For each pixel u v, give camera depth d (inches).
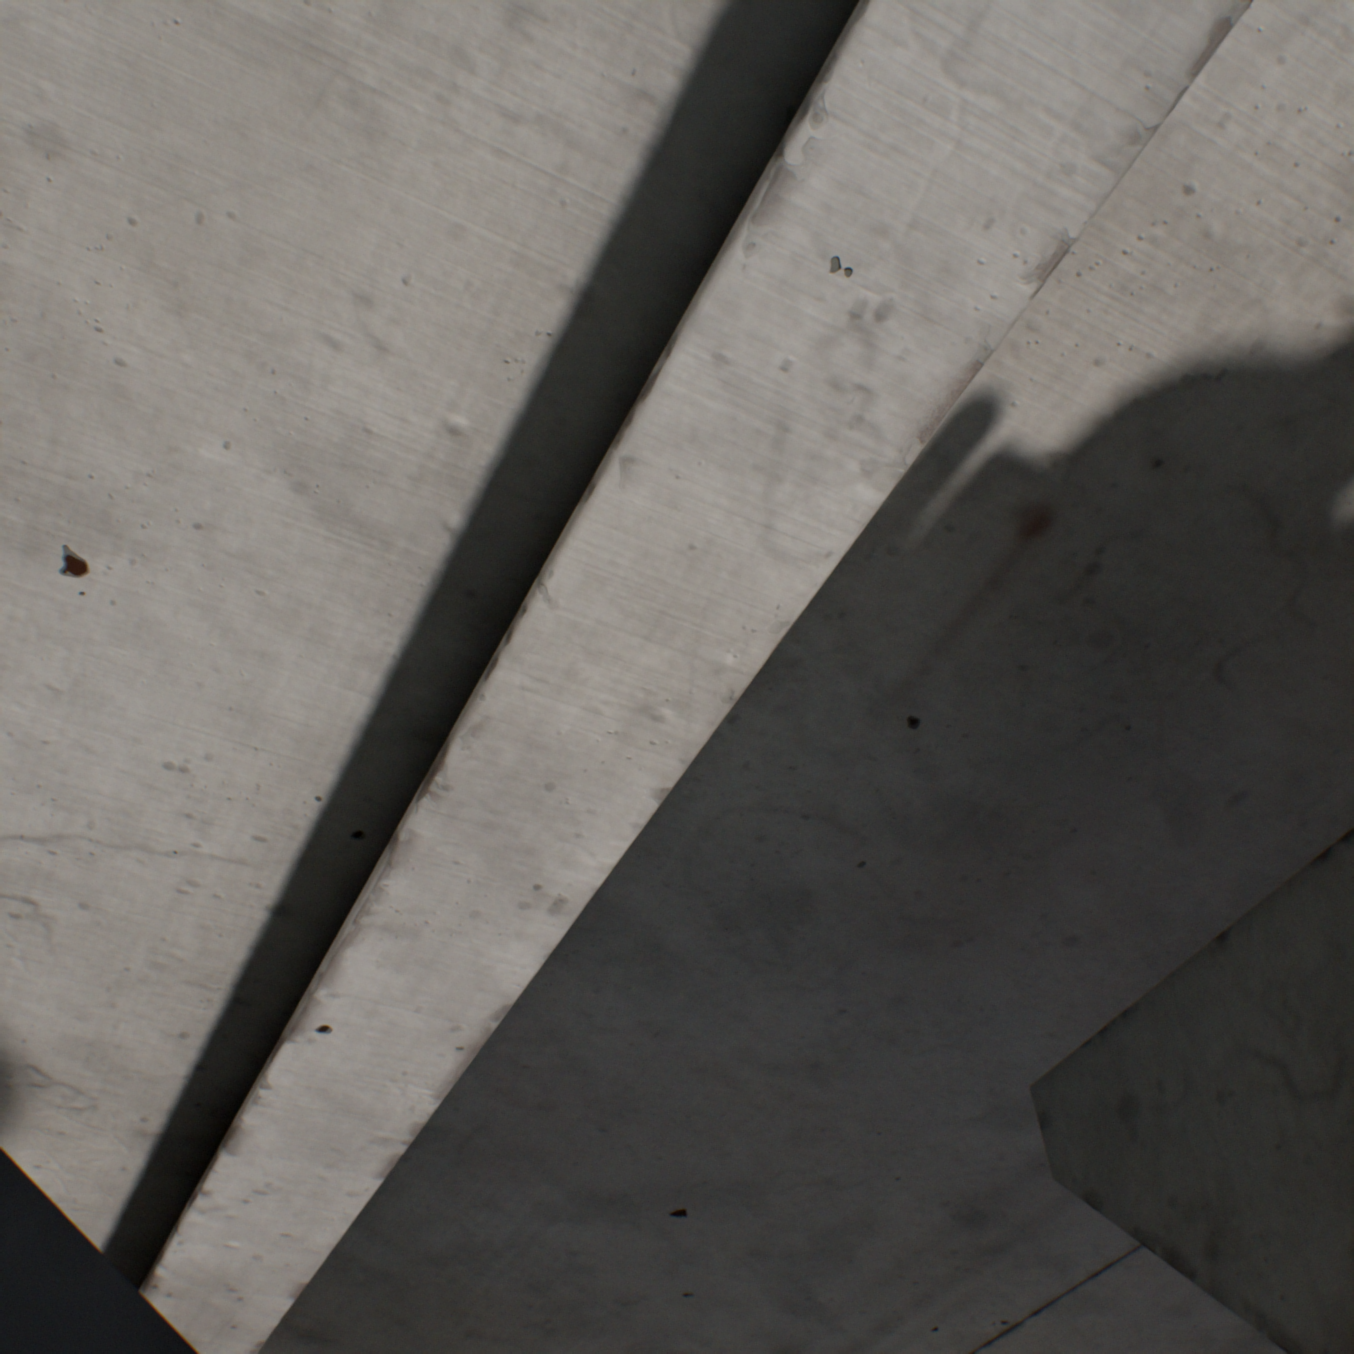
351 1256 22.84
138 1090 19.03
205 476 12.18
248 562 12.85
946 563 13.26
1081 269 11.21
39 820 15.16
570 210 10.66
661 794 11.49
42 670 13.65
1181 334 11.67
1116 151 7.89
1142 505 12.89
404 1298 24.05
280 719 14.27
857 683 14.31
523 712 10.76
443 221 10.67
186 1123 19.69
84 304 11.00
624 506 9.45
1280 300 11.49
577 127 10.22
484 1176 21.18
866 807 15.67
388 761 14.78
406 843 11.76
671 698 10.73
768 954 17.53
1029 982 18.25
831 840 16.04
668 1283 24.14
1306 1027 12.93
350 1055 13.98
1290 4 9.86
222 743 14.47
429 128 10.18
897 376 8.84
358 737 14.51
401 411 11.82
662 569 9.84
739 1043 18.93
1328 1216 12.08
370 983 13.14
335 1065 14.10
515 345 11.44
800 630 13.77
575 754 11.11
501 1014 13.61
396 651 13.70
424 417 11.87
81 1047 18.24
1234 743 15.22
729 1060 19.22
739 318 8.51
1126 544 13.21
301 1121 14.82
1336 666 14.47
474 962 12.99
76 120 10.02
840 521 9.62
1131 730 15.00
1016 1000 18.53
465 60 9.86
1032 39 7.45
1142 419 12.24
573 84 10.01
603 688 10.62
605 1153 20.86
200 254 10.76
